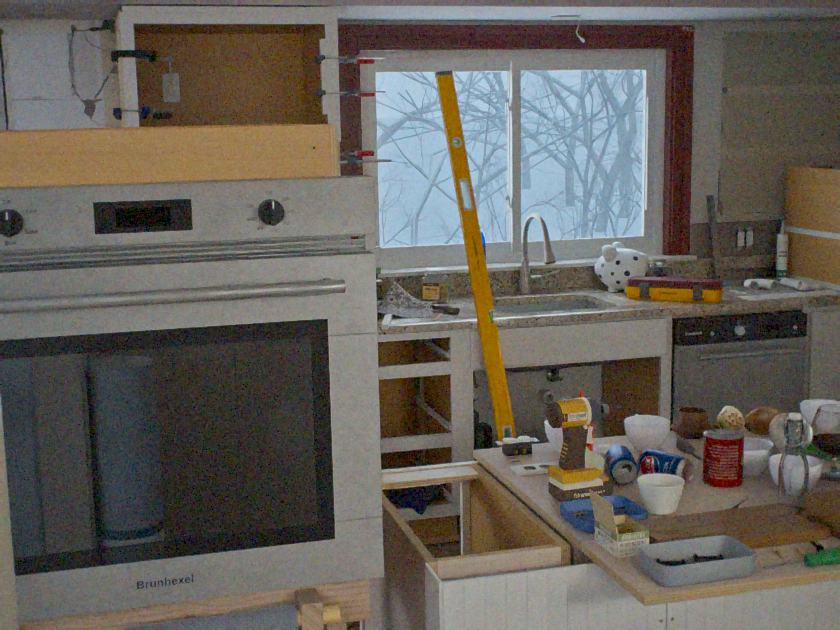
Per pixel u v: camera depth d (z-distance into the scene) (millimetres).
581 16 4975
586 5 4511
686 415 2981
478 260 4599
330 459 2001
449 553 4732
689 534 2260
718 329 4864
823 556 2144
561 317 4688
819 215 5274
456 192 4625
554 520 2420
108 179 1886
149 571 1950
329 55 4293
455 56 5159
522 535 2539
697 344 4861
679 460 2605
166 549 1950
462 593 2173
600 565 2205
